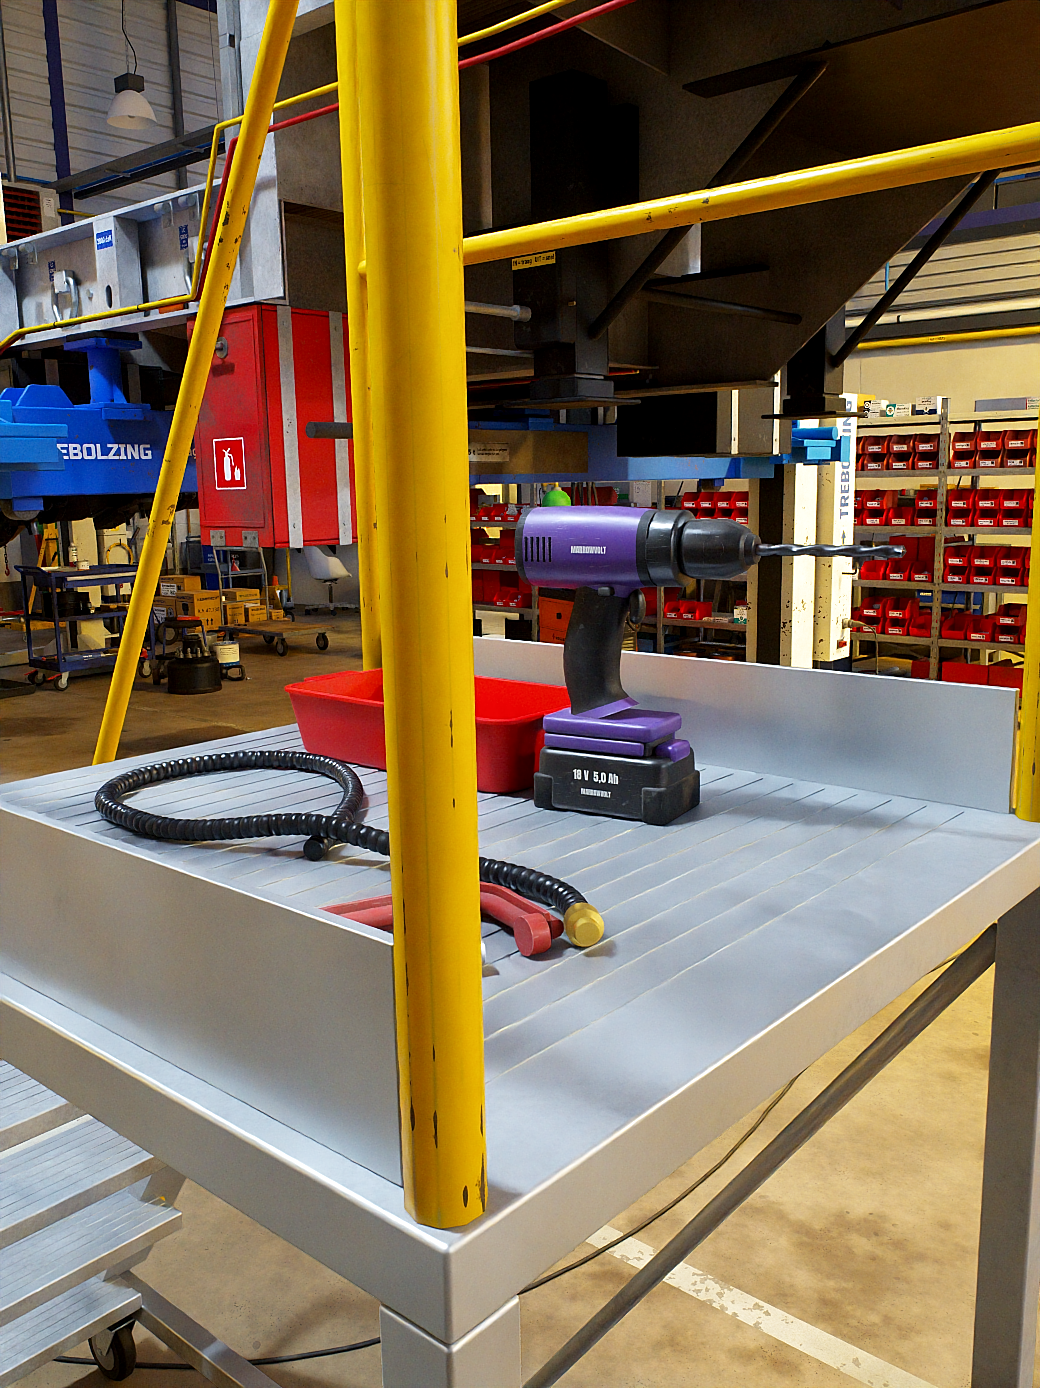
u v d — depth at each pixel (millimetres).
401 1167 462
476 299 3213
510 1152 487
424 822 409
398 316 380
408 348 381
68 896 611
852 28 2440
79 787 1094
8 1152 2640
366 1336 2237
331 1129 489
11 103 14117
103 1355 2130
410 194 372
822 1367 2135
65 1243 1830
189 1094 538
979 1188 2657
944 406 7929
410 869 415
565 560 946
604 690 966
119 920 579
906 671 8916
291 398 2780
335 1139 488
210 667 9180
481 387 4510
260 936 501
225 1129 513
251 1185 506
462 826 415
